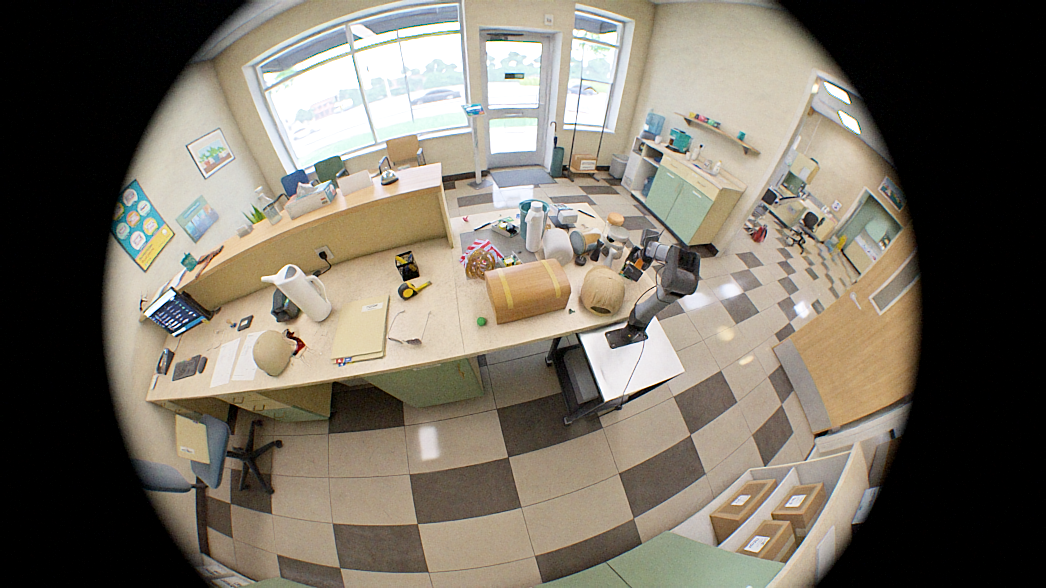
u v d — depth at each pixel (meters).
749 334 1.606
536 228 0.935
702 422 1.210
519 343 0.787
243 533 0.565
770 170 1.220
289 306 0.781
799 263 2.441
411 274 0.970
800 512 0.327
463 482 1.078
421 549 0.829
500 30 1.688
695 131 1.876
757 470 0.816
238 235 0.750
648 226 2.527
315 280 0.712
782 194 3.052
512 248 1.070
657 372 0.755
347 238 0.955
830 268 2.563
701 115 1.617
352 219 0.888
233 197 1.476
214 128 0.884
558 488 1.060
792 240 2.906
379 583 0.659
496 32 1.704
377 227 0.969
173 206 0.672
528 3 1.292
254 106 1.191
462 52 1.839
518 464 1.145
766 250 2.515
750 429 1.117
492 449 1.194
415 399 1.104
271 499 0.809
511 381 1.440
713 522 0.733
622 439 1.204
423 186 0.793
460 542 0.875
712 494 0.915
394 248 1.090
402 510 0.954
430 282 0.932
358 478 1.030
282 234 0.695
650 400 1.337
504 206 2.673
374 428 1.224
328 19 0.854
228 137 1.144
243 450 0.949
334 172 2.343
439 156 2.809
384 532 0.861
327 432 1.170
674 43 1.388
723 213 1.854
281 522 0.735
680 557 0.521
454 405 1.343
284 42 0.815
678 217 2.210
